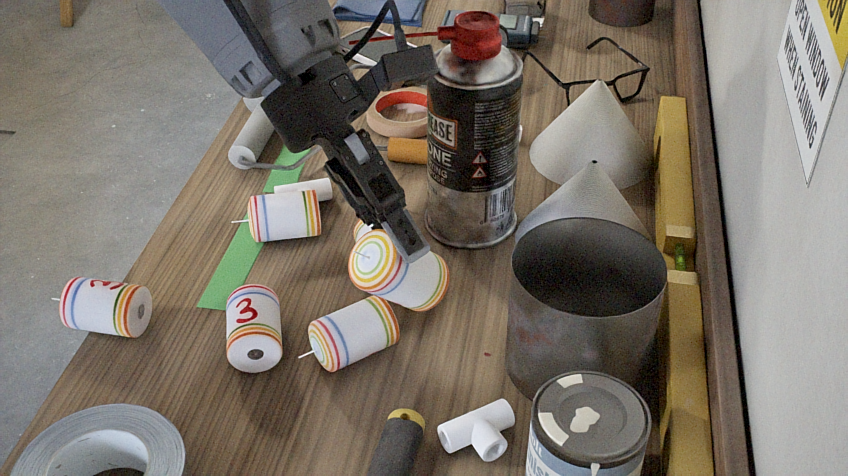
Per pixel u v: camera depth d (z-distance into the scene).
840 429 0.493
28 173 2.618
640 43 1.370
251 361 0.851
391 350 0.885
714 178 0.947
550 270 0.883
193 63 3.114
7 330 2.130
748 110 0.847
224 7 0.678
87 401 0.837
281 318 0.920
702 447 0.718
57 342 2.100
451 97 0.893
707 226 0.886
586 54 1.344
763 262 0.719
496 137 0.919
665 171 1.006
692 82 1.101
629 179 1.091
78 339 2.107
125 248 2.359
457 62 0.890
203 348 0.888
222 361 0.875
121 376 0.860
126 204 2.503
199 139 2.751
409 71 0.727
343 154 0.670
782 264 0.658
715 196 0.923
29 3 3.480
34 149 2.712
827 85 0.587
